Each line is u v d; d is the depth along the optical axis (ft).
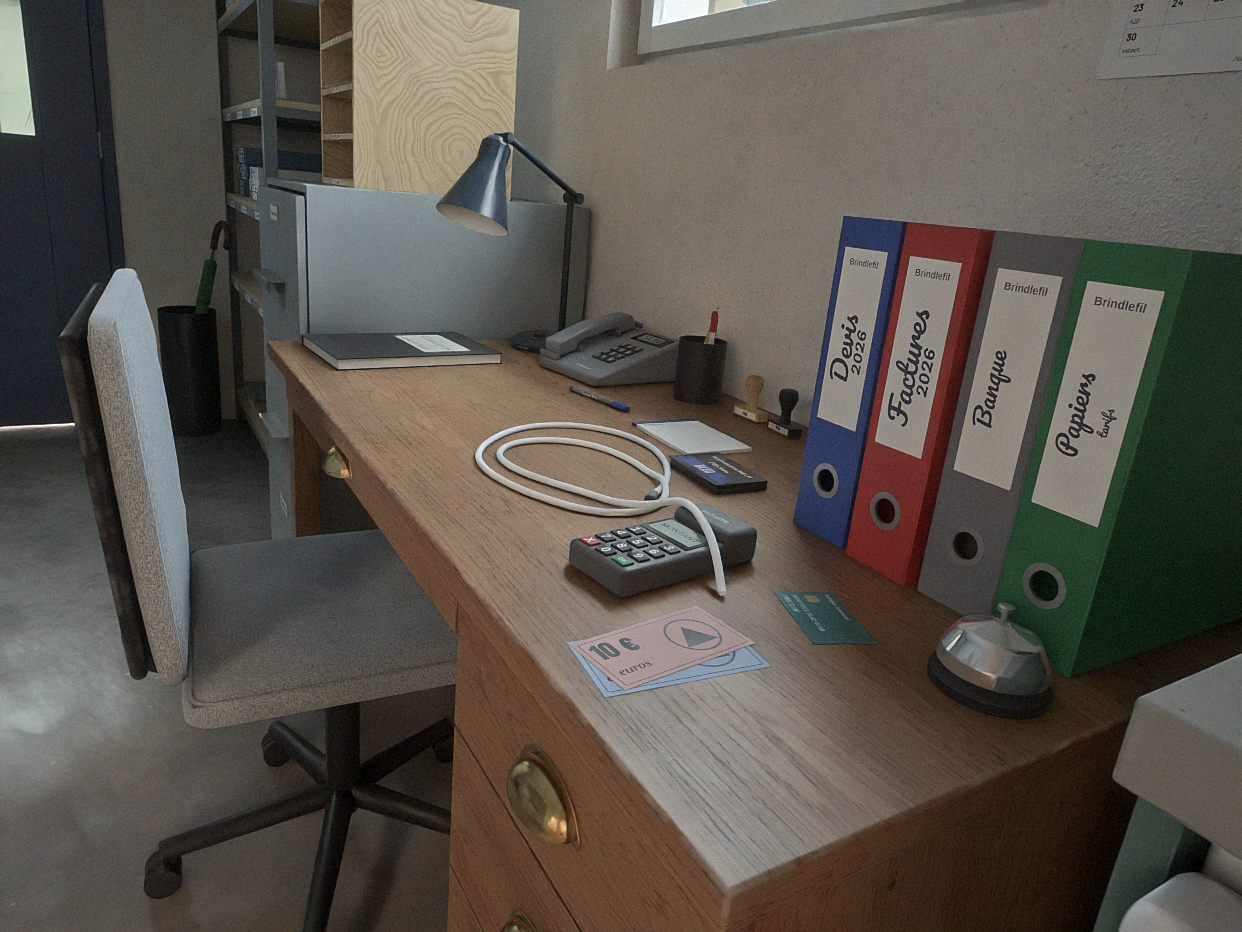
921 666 2.052
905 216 3.636
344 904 4.097
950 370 2.294
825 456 2.759
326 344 4.747
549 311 6.003
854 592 2.420
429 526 2.591
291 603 3.834
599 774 1.673
